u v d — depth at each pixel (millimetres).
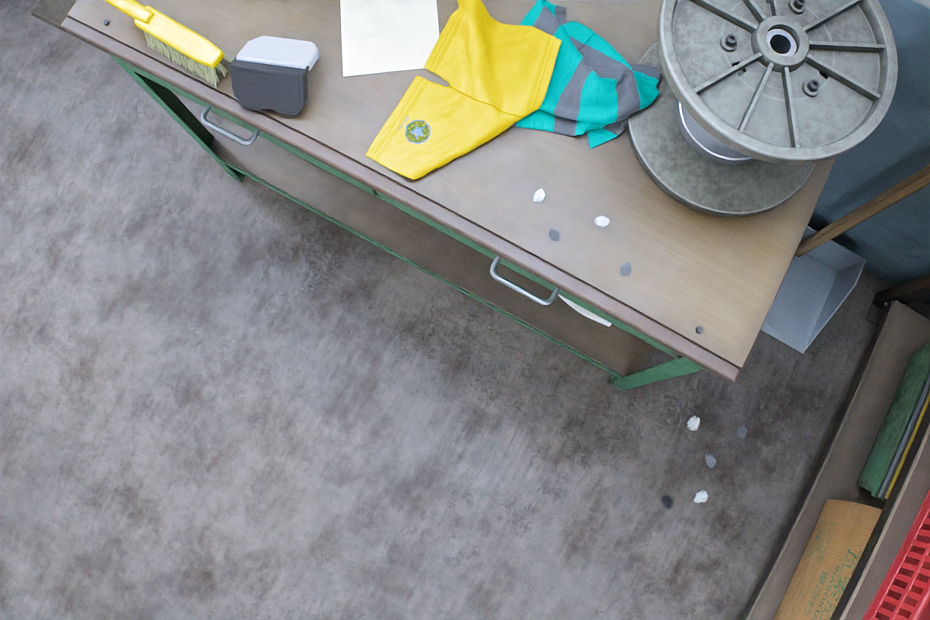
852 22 828
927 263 1611
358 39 1084
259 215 1881
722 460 1759
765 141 808
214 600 1741
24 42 1984
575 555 1737
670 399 1785
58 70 1965
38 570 1760
